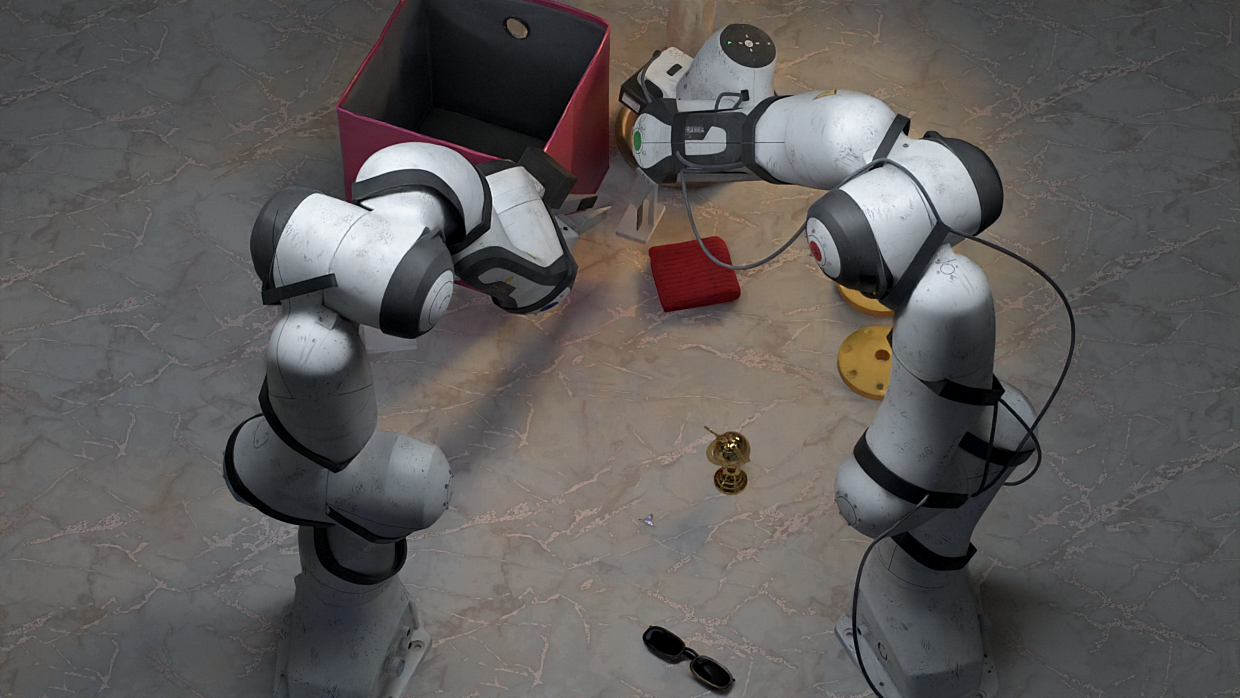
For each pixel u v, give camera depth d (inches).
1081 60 153.03
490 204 115.75
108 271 142.87
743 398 138.54
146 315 141.16
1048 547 133.40
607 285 142.76
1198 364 140.27
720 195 146.56
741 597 131.46
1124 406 138.59
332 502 117.67
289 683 126.00
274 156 147.79
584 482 135.33
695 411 138.01
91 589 131.10
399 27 140.49
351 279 108.13
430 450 118.27
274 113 149.66
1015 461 119.96
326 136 148.69
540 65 143.56
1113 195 147.05
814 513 134.43
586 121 140.08
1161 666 129.39
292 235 108.89
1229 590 132.00
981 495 120.99
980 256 144.33
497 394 138.46
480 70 145.63
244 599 130.94
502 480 135.33
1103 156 148.73
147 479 135.01
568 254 123.06
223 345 140.06
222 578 131.63
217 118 149.40
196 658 128.91
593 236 144.72
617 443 136.77
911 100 150.93
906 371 114.21
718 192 146.68
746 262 143.83
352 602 124.01
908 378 114.39
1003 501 135.00
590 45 140.82
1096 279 143.53
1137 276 143.71
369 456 117.48
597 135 143.39
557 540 133.26
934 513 118.96
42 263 143.14
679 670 128.98
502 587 131.60
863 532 118.90
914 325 112.18
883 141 112.86
